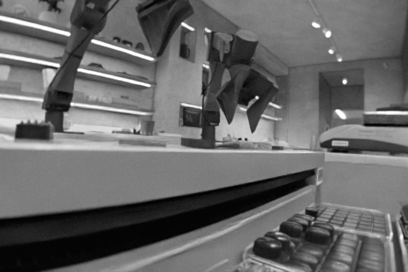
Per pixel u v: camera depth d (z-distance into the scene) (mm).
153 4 400
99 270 132
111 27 2296
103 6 559
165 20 389
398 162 396
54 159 100
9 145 86
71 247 311
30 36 1691
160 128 2698
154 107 2800
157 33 405
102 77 2119
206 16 3094
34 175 93
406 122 460
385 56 3820
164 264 174
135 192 136
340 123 11806
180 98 2816
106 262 136
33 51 1734
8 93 1394
